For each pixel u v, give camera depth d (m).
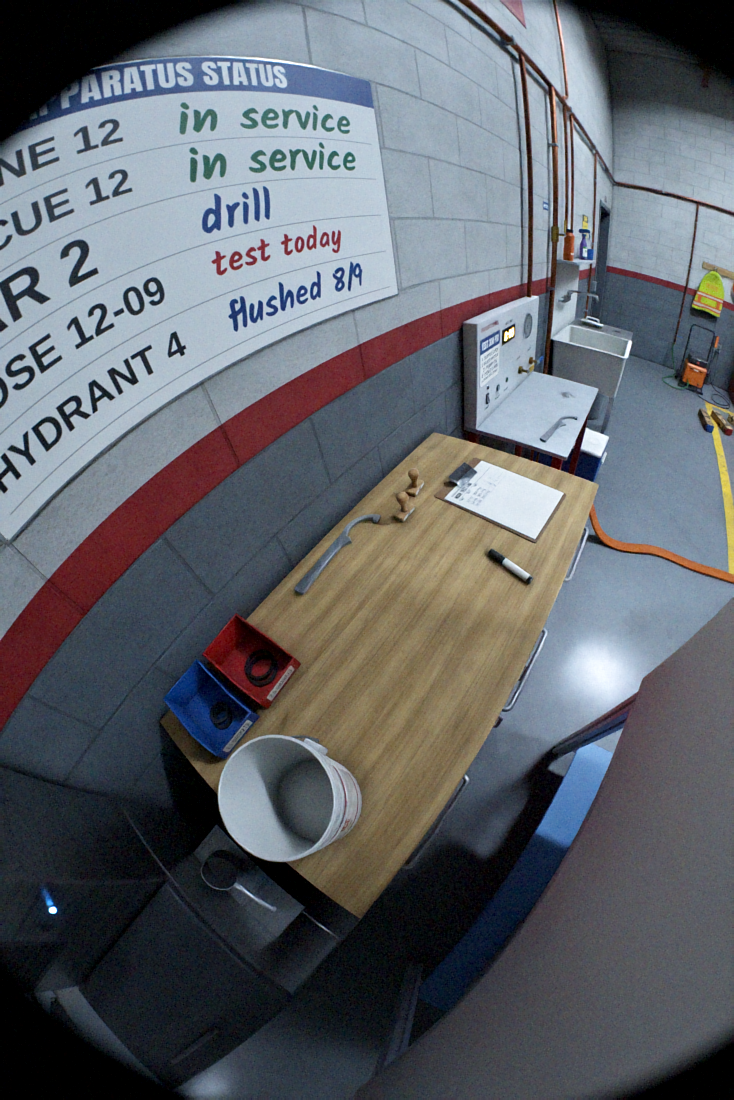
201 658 0.705
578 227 1.755
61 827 0.295
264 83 0.178
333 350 0.688
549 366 2.292
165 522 0.527
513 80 0.471
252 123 0.236
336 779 0.414
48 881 0.175
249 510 0.689
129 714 0.554
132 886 0.327
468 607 0.750
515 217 1.020
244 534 0.702
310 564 0.870
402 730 0.598
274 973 0.320
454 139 0.550
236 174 0.294
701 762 0.287
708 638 0.430
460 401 1.306
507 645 0.684
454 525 0.906
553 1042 0.098
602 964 0.169
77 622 0.418
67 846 0.270
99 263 0.234
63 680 0.405
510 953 0.338
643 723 0.534
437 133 0.500
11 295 0.154
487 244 0.963
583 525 0.865
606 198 2.231
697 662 0.435
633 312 3.595
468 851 1.057
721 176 1.310
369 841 0.472
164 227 0.275
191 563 0.607
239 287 0.437
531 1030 0.134
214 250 0.362
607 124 1.441
